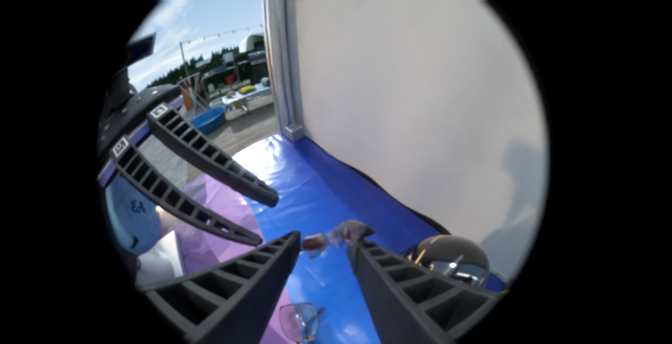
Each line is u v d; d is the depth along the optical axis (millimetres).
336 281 163
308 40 226
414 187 216
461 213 163
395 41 133
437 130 147
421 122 162
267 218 239
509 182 79
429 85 130
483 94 82
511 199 75
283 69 306
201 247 178
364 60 181
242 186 77
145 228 58
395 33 126
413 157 195
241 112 2349
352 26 156
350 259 70
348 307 131
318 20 182
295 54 281
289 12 214
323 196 275
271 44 248
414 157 194
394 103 187
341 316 121
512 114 59
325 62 230
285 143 401
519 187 63
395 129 206
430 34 93
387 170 255
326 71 241
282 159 353
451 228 186
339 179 305
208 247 182
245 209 250
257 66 3374
